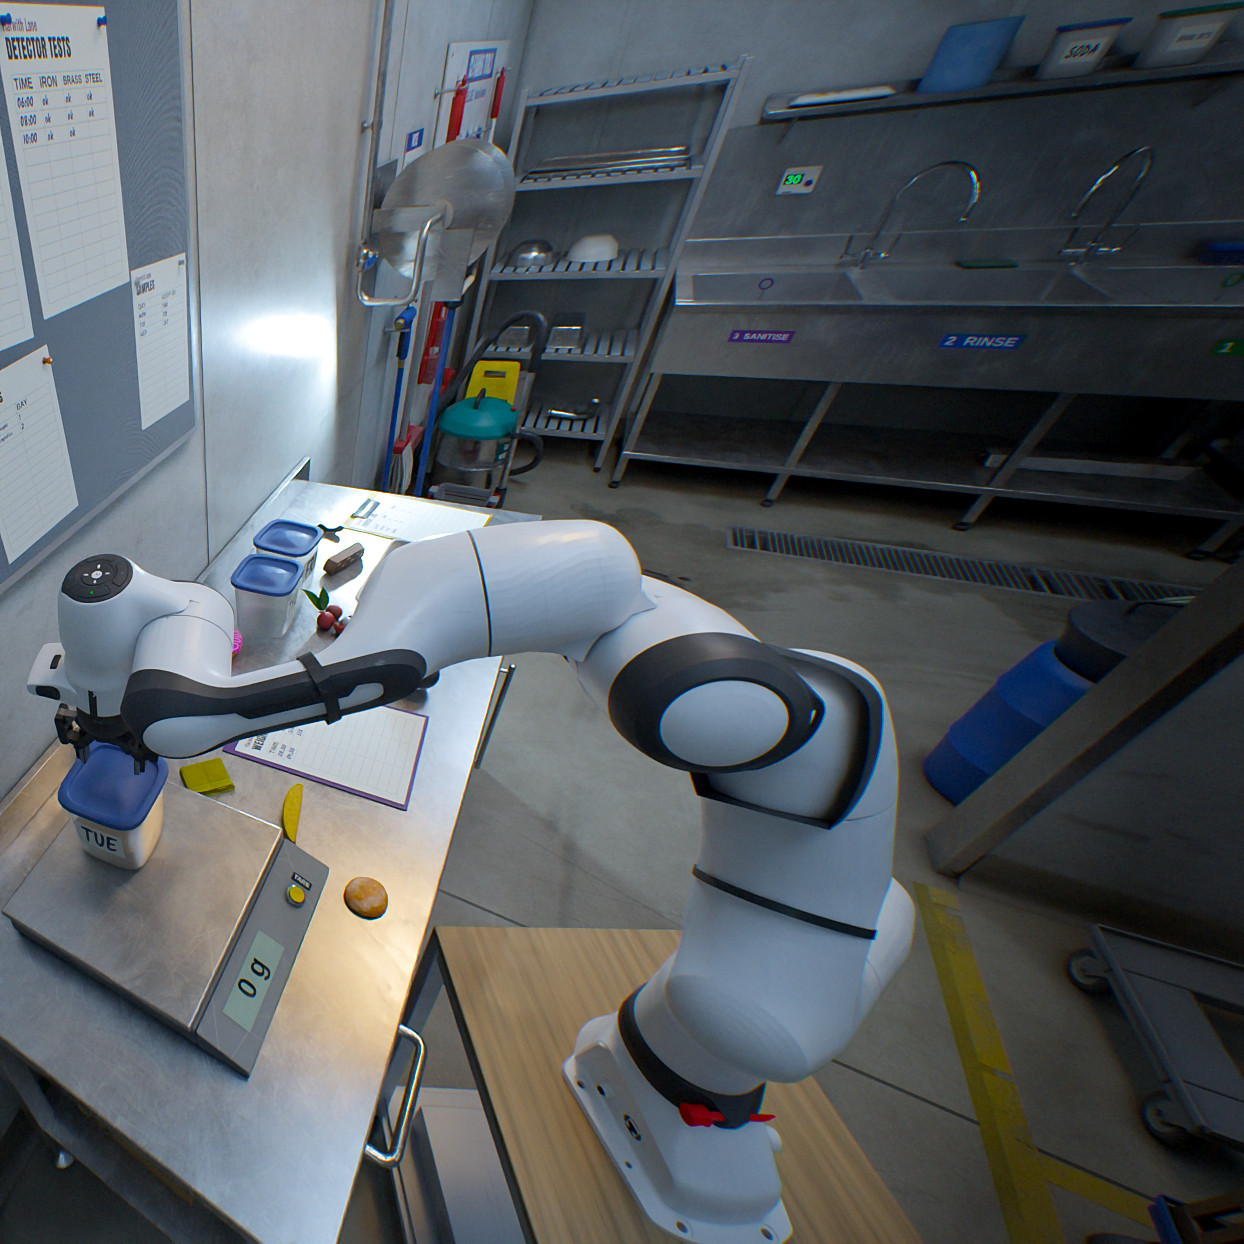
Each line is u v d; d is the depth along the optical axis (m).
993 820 1.561
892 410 3.100
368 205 1.700
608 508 3.210
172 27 0.879
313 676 0.515
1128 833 1.432
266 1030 0.806
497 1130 0.775
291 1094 0.765
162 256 1.001
